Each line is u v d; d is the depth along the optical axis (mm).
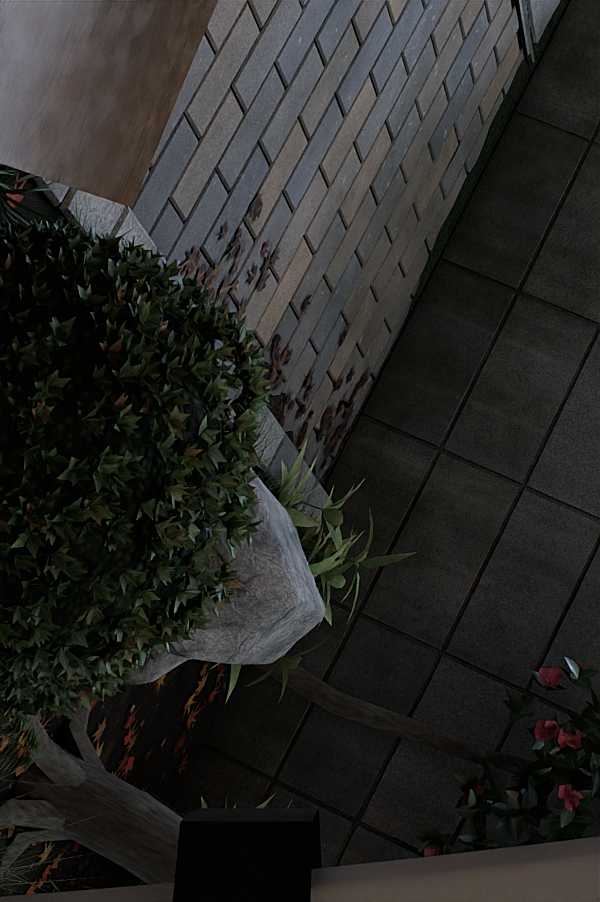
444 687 3918
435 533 4014
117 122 1467
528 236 4162
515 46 4067
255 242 3131
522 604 3936
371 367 4069
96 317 2035
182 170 2733
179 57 1519
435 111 3732
